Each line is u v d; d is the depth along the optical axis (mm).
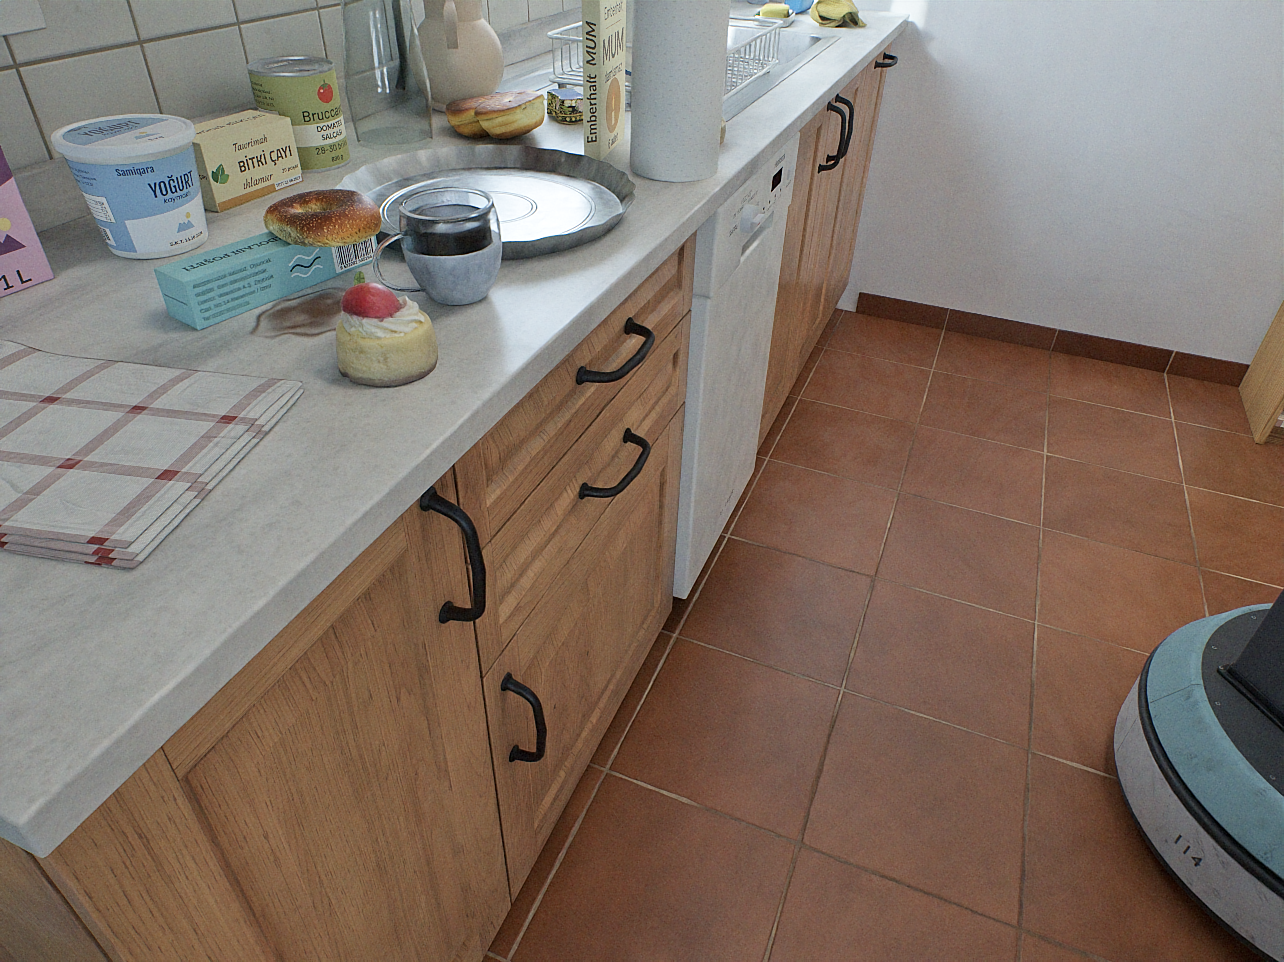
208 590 480
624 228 953
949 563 1862
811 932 1216
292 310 763
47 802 375
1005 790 1412
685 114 1041
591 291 816
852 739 1484
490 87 1314
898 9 2345
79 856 441
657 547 1397
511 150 1109
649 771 1420
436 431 615
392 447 597
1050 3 2208
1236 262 2367
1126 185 2367
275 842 604
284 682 576
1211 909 1200
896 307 2799
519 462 823
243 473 568
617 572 1205
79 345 701
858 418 2330
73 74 903
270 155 993
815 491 2057
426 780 810
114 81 946
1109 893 1276
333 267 818
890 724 1512
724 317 1307
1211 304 2448
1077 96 2297
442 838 882
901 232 2671
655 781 1405
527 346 723
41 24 852
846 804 1382
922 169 2546
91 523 511
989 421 2338
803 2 2231
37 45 863
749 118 1362
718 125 1081
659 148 1069
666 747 1459
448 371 685
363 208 776
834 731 1496
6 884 491
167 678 429
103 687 423
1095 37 2211
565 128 1281
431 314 766
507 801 1017
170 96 1013
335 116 1066
